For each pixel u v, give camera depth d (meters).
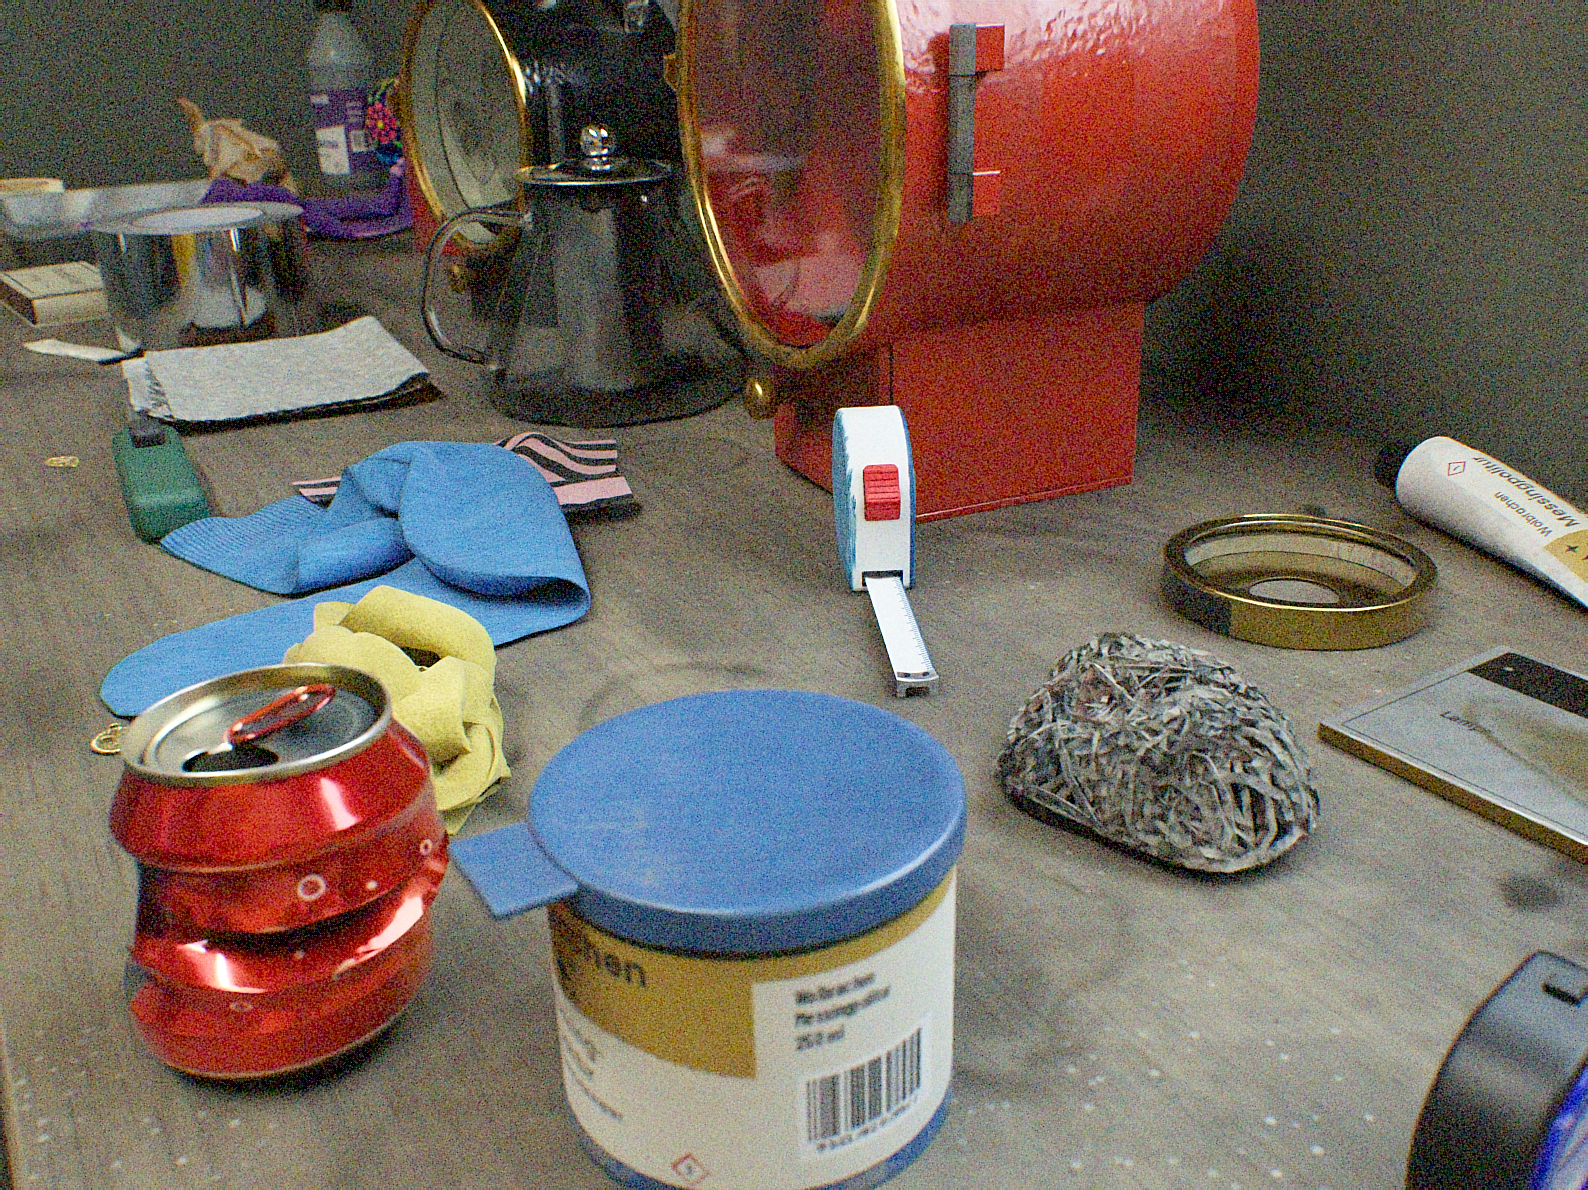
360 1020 0.314
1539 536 0.538
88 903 0.382
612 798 0.291
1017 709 0.466
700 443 0.731
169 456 0.661
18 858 0.402
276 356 0.877
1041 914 0.366
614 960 0.267
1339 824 0.400
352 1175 0.293
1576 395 0.632
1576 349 0.627
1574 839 0.381
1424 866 0.381
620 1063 0.277
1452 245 0.667
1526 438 0.656
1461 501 0.568
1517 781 0.406
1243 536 0.574
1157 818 0.378
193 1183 0.292
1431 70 0.657
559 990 0.291
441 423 0.776
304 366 0.853
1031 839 0.398
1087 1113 0.303
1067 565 0.574
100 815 0.422
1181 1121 0.301
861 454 0.541
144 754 0.315
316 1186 0.291
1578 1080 0.246
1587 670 0.480
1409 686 0.460
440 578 0.562
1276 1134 0.297
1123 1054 0.319
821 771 0.298
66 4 1.594
